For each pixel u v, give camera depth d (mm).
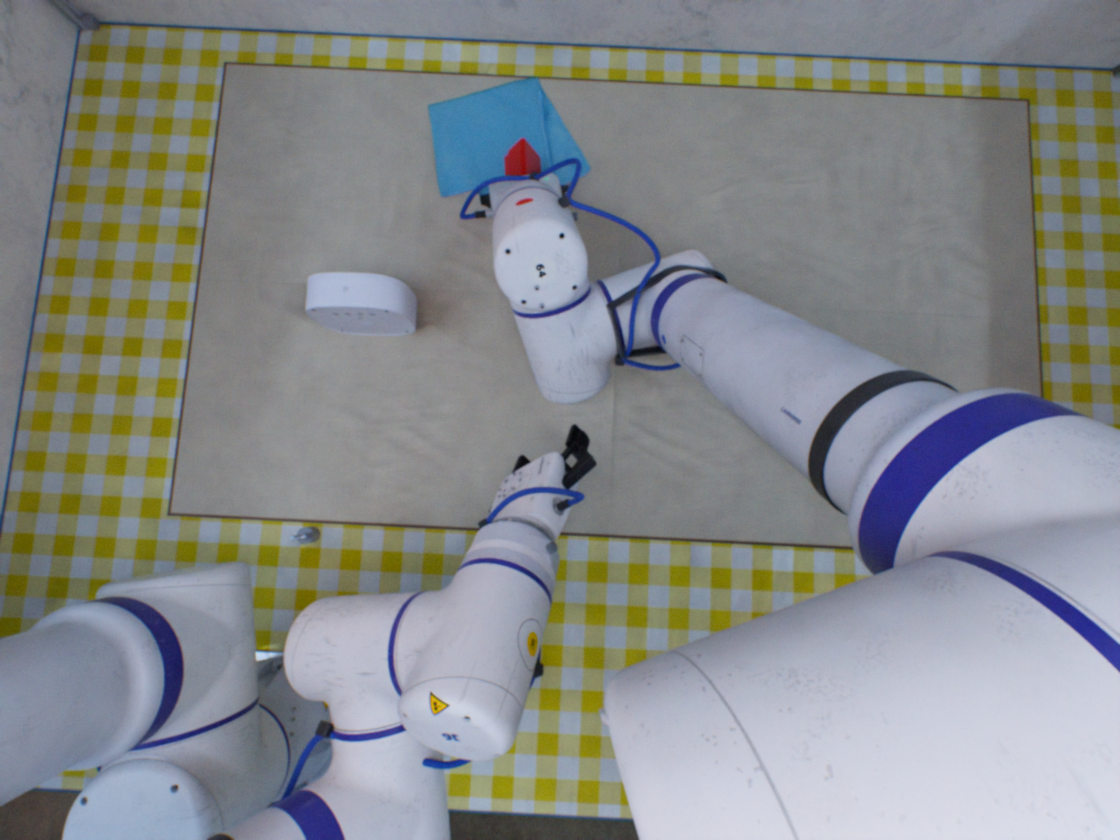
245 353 921
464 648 443
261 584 880
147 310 930
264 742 699
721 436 906
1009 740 151
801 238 944
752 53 983
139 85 975
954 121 968
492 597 481
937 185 955
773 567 884
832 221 948
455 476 899
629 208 950
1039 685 158
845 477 326
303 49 983
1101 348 925
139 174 956
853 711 164
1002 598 181
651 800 161
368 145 962
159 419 909
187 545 887
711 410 911
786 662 184
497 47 984
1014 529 218
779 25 925
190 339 923
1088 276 939
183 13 961
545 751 853
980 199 952
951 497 248
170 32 986
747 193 953
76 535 888
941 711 159
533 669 480
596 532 889
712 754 165
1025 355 922
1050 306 933
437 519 891
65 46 963
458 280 935
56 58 948
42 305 930
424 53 982
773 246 942
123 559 884
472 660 435
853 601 204
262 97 971
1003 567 193
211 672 615
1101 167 960
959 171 958
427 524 890
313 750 811
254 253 940
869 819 147
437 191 952
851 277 937
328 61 980
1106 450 224
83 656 491
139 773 574
